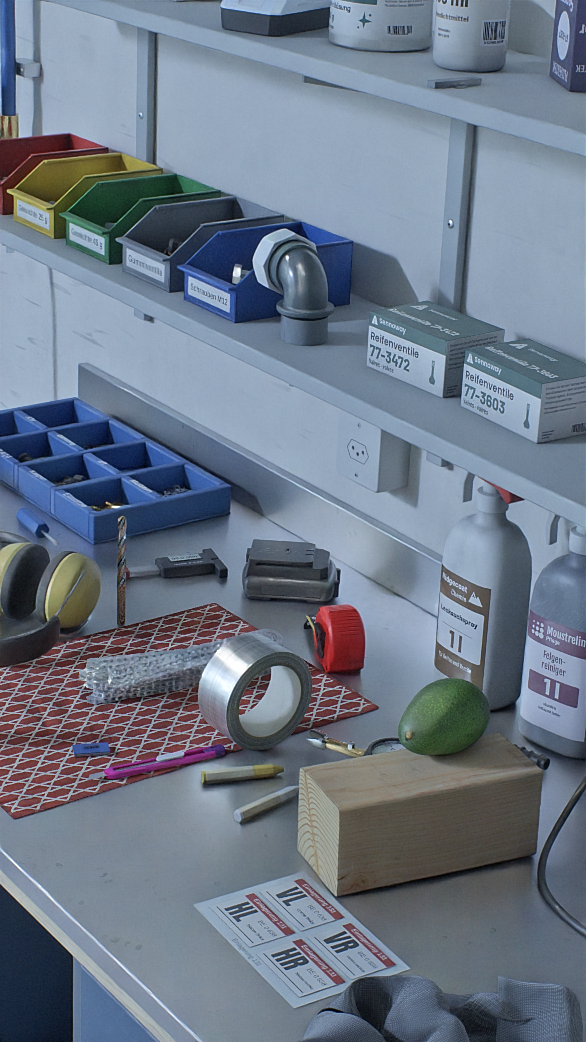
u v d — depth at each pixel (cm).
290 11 206.5
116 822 189.0
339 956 170.2
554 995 160.6
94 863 182.3
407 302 229.9
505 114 174.5
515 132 173.9
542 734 204.8
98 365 291.5
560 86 186.8
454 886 181.3
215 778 196.0
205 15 217.6
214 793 194.7
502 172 212.4
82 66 278.9
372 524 240.9
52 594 222.1
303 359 211.4
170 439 275.4
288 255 215.2
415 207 225.4
